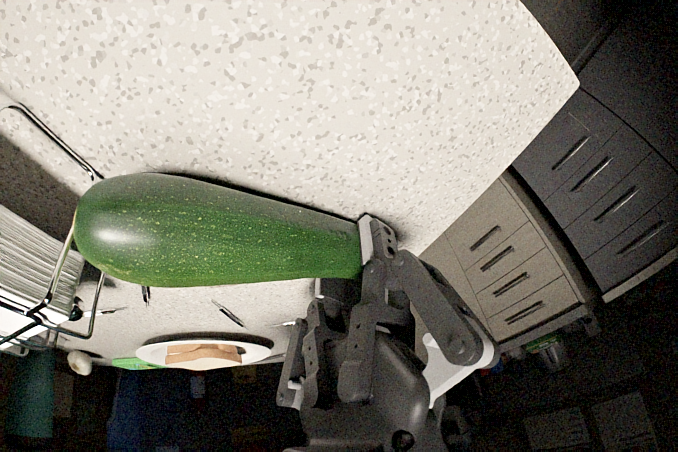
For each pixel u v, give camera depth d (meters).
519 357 1.285
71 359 0.270
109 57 0.057
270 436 1.967
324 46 0.079
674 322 0.616
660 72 0.410
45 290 0.065
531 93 0.109
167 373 1.916
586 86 0.684
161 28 0.058
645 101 0.487
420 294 0.094
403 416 0.076
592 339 0.990
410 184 0.155
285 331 0.359
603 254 0.674
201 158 0.105
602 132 0.658
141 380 1.759
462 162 0.147
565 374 1.088
